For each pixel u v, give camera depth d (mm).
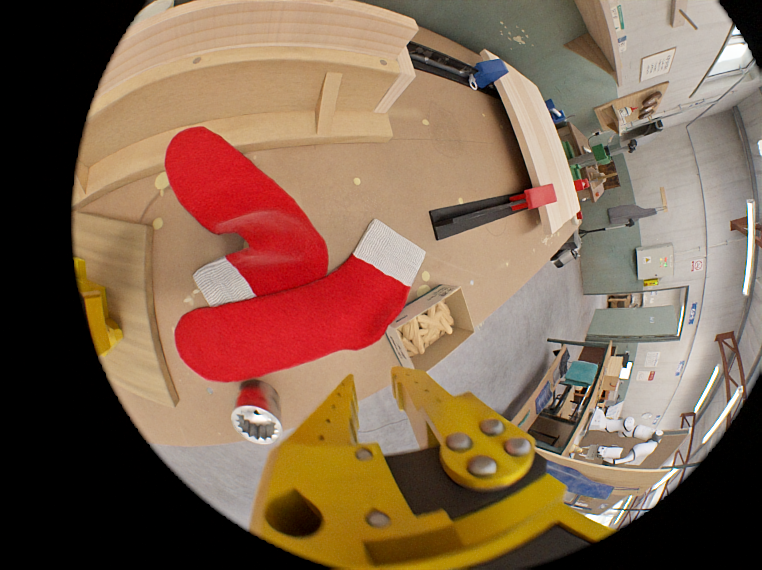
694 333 1328
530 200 351
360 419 760
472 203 313
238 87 97
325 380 152
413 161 266
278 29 81
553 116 670
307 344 147
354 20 103
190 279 96
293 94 139
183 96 63
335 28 105
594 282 3061
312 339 152
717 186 1069
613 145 2433
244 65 82
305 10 77
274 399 104
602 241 2881
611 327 3072
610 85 709
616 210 2591
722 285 980
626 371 2272
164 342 58
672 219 1838
